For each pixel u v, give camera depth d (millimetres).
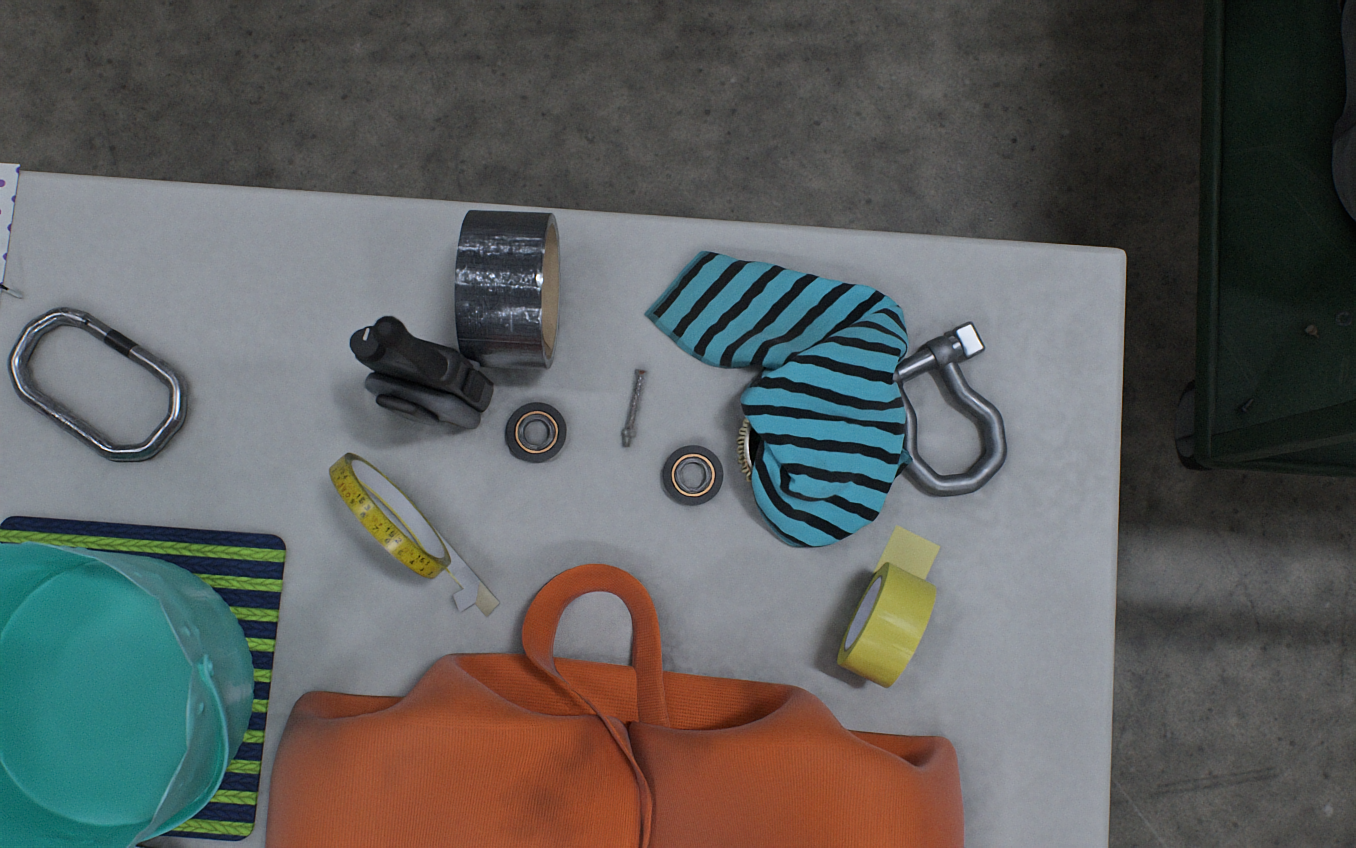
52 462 751
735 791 650
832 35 1749
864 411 705
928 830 636
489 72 1743
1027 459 751
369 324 762
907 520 746
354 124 1734
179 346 760
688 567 743
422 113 1736
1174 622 1646
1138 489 1668
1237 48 1525
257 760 725
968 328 746
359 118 1735
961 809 679
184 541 741
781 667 735
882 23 1752
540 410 749
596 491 749
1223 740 1627
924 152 1728
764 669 735
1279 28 1528
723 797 655
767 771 636
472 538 745
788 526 727
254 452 752
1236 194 1502
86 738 723
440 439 753
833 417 715
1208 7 1523
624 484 749
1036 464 750
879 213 1717
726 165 1726
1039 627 738
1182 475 1671
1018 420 754
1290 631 1644
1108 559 743
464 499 748
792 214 1717
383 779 627
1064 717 732
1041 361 758
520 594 741
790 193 1721
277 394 756
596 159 1727
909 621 672
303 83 1742
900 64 1744
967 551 744
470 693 649
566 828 670
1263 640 1643
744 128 1732
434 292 764
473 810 651
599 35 1750
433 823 644
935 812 644
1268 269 1490
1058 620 739
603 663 724
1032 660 736
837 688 734
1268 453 1317
